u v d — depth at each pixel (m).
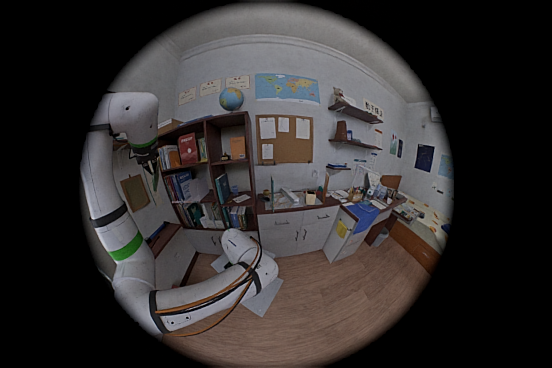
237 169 0.974
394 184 1.196
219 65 0.539
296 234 0.883
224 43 0.383
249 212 1.171
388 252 0.663
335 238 0.866
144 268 0.099
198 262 0.930
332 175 1.086
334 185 1.140
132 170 0.349
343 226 0.729
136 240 0.117
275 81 0.675
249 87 0.690
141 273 0.081
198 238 0.905
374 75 0.456
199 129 0.695
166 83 0.412
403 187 1.114
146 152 0.174
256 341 0.237
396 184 1.205
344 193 1.019
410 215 0.473
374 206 0.682
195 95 0.651
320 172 1.064
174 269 0.579
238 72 0.607
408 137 0.779
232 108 0.596
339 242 0.794
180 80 0.527
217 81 0.624
